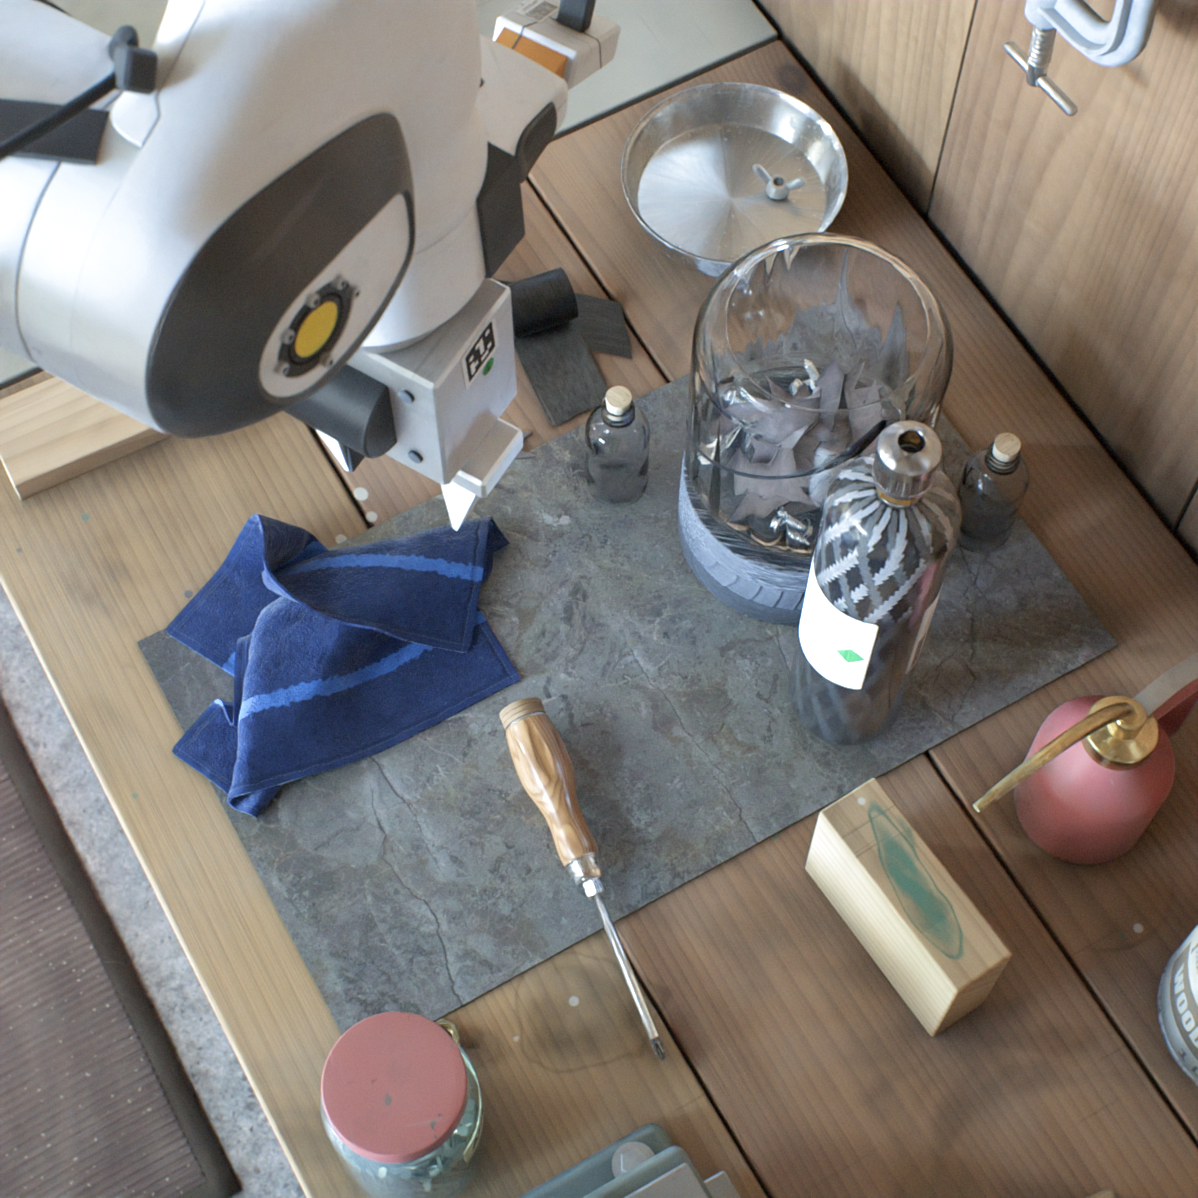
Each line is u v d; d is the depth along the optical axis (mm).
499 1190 1122
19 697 2272
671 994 1170
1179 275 1174
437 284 695
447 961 1176
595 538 1298
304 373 609
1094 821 1143
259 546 1285
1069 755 1141
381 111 598
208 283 563
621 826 1213
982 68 1264
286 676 1229
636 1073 1150
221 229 562
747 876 1202
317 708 1228
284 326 582
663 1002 1168
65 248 568
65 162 567
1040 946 1183
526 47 777
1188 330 1192
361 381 755
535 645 1265
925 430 979
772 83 1465
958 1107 1142
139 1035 2099
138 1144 2050
